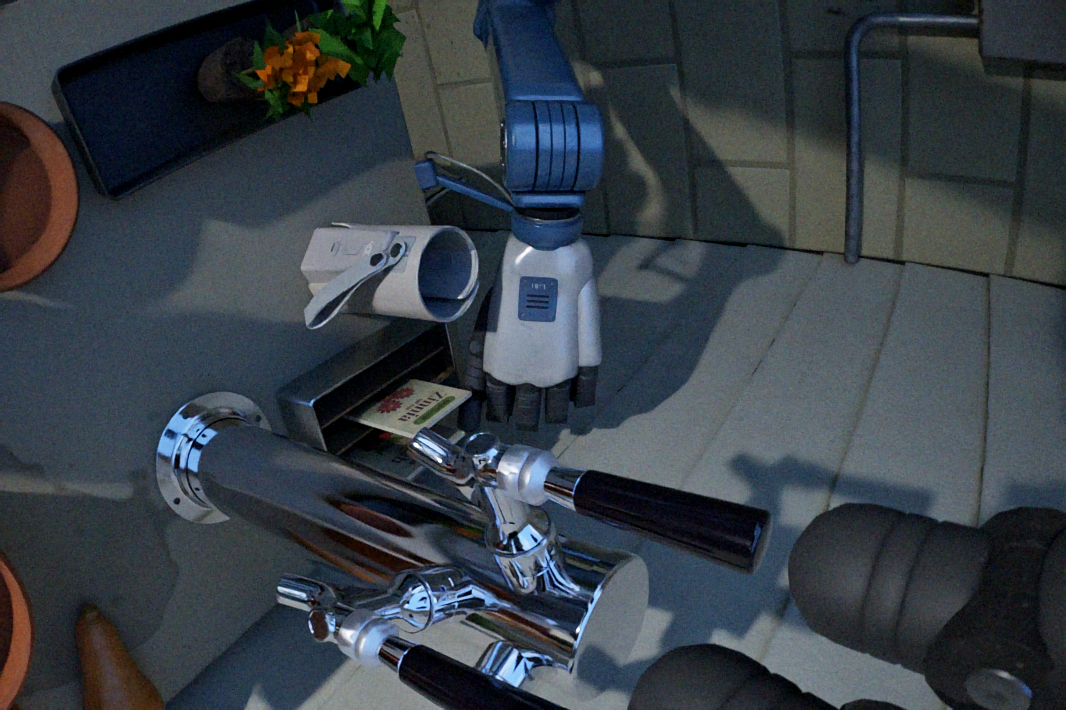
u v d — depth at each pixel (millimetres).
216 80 415
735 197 1160
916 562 68
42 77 353
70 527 441
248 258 521
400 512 367
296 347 581
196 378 507
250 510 440
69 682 454
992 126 804
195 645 550
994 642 55
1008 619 55
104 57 367
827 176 1028
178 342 487
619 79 1158
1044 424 618
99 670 438
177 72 425
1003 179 836
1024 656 53
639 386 857
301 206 550
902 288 941
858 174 951
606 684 324
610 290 1145
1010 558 61
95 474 451
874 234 1031
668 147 1184
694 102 1100
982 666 58
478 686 220
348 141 572
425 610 298
